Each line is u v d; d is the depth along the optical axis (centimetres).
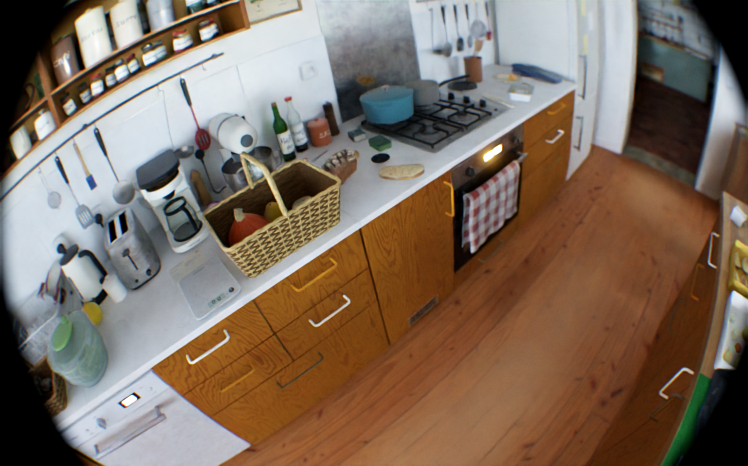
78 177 96.9
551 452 110.5
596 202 230.1
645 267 174.0
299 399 130.9
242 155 98.5
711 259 82.6
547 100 172.7
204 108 126.9
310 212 100.8
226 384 101.2
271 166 118.0
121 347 80.8
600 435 108.5
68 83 63.7
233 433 113.9
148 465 86.8
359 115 183.7
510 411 131.9
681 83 386.1
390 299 143.2
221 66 124.8
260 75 137.5
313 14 140.5
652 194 225.0
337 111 172.7
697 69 341.3
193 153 128.3
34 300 90.5
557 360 146.0
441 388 148.5
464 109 161.0
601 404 120.4
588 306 165.2
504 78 207.4
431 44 193.9
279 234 96.6
